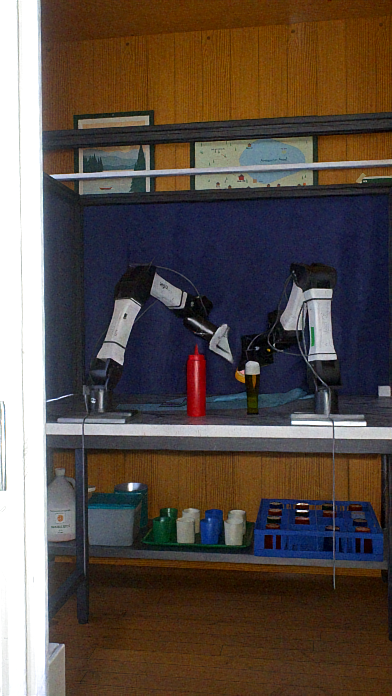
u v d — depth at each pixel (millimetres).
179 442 1768
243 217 2590
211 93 3217
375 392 2517
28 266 797
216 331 2199
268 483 3208
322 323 1808
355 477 3144
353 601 2844
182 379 2628
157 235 2634
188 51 3230
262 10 3019
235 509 3235
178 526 2841
